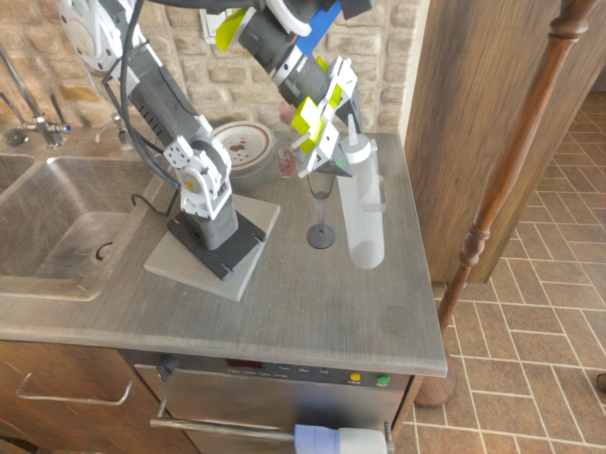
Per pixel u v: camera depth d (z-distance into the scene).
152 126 0.507
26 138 0.967
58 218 0.942
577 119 2.677
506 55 0.940
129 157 0.902
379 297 0.587
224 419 0.806
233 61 0.863
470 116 1.061
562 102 1.007
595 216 1.969
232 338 0.546
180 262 0.633
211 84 0.908
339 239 0.681
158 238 0.701
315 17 0.359
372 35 0.788
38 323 0.577
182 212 0.711
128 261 0.662
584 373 1.385
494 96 1.014
